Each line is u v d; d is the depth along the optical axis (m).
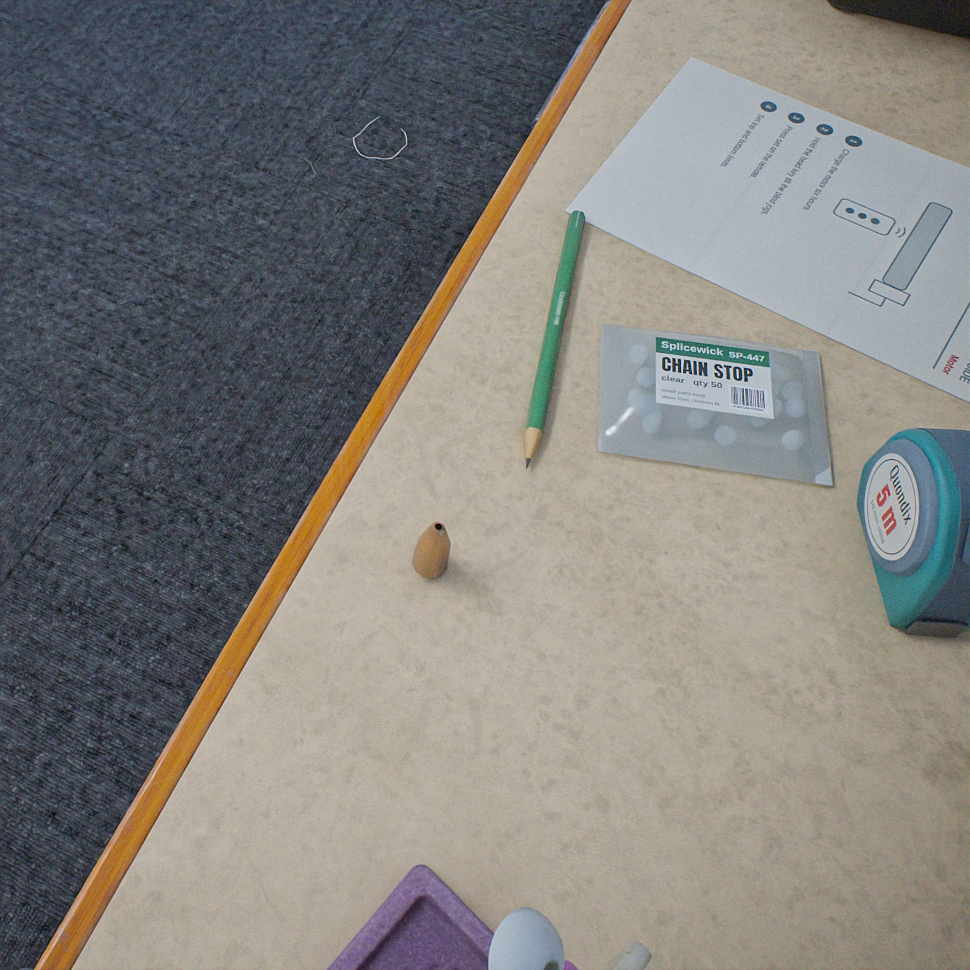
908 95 0.676
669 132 0.656
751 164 0.643
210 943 0.419
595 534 0.514
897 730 0.470
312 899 0.428
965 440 0.474
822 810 0.452
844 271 0.602
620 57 0.692
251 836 0.439
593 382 0.560
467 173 1.770
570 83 0.679
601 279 0.596
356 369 1.559
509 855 0.438
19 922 1.173
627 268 0.601
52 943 0.419
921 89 0.679
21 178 1.739
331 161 1.778
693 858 0.440
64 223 1.692
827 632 0.492
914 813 0.453
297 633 0.484
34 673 1.312
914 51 0.697
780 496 0.527
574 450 0.538
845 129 0.659
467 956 0.412
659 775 0.456
